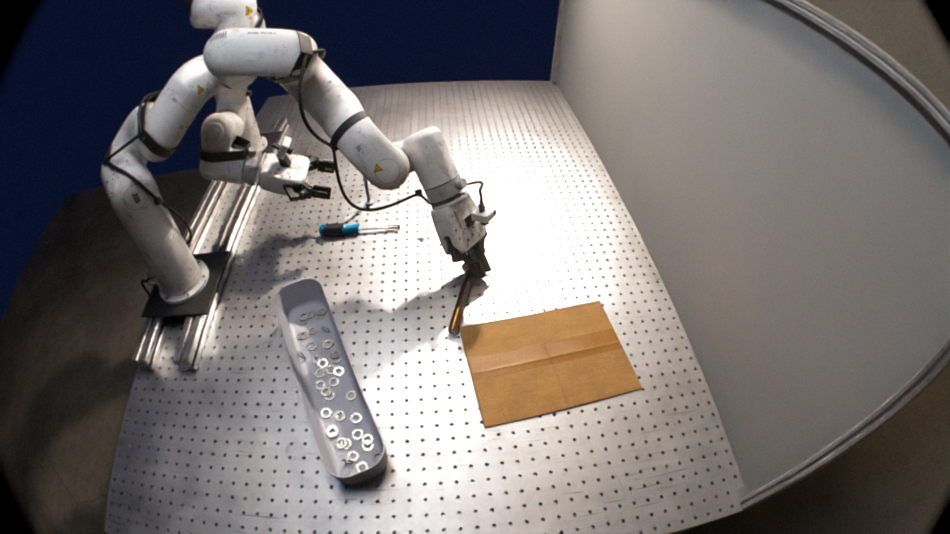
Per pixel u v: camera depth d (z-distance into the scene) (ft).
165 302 2.570
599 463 2.155
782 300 1.795
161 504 1.800
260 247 3.163
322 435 2.169
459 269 3.067
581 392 2.435
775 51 1.604
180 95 2.035
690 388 2.458
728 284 2.244
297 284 2.664
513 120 4.557
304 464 2.087
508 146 4.185
